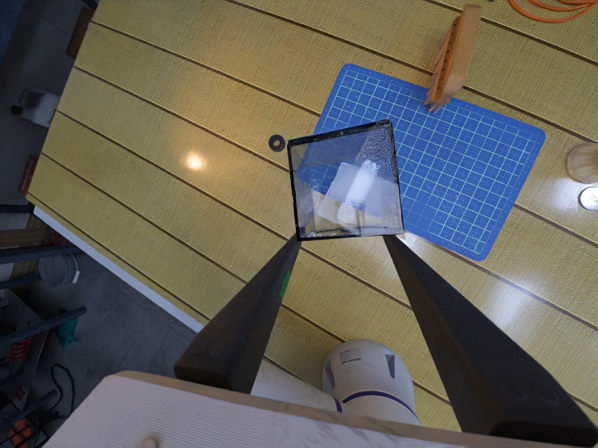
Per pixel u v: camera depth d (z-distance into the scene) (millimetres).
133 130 526
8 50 963
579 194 361
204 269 497
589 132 355
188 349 65
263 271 108
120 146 535
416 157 408
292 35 449
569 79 359
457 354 57
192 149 497
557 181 367
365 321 433
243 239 478
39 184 591
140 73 520
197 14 489
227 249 485
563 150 364
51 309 1535
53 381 1531
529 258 377
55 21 1058
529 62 370
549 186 369
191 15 492
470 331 61
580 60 355
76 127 561
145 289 532
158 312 1356
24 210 1256
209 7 483
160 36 508
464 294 399
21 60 1019
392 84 413
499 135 381
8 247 1337
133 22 523
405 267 104
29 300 1578
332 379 407
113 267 549
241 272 480
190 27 493
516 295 382
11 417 1297
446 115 396
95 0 1156
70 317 1367
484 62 384
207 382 60
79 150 560
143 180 523
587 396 362
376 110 419
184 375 61
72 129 564
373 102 420
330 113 436
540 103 369
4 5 580
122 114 532
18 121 1118
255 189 470
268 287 94
